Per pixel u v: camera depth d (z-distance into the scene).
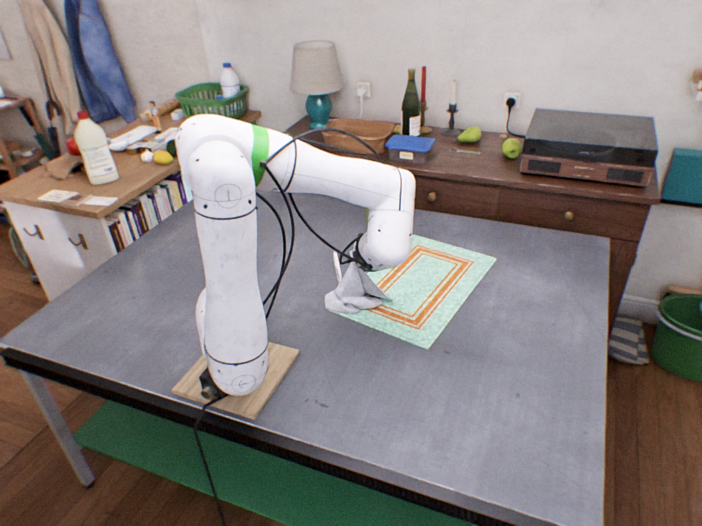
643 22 1.915
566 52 2.059
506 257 1.771
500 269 1.715
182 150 0.947
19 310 2.832
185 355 1.447
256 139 1.031
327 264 1.782
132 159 2.259
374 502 1.593
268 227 2.006
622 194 1.794
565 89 2.131
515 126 2.284
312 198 2.188
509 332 1.467
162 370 1.404
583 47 2.028
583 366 1.350
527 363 1.367
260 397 1.290
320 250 1.856
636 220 1.842
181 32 2.655
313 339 1.478
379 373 1.361
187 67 2.754
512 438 1.181
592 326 1.473
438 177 2.016
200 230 0.913
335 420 1.243
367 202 1.189
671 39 1.911
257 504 1.604
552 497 1.062
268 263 1.803
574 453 1.143
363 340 1.466
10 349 1.503
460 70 2.245
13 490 1.941
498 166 2.018
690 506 1.780
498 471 1.115
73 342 1.511
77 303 1.663
